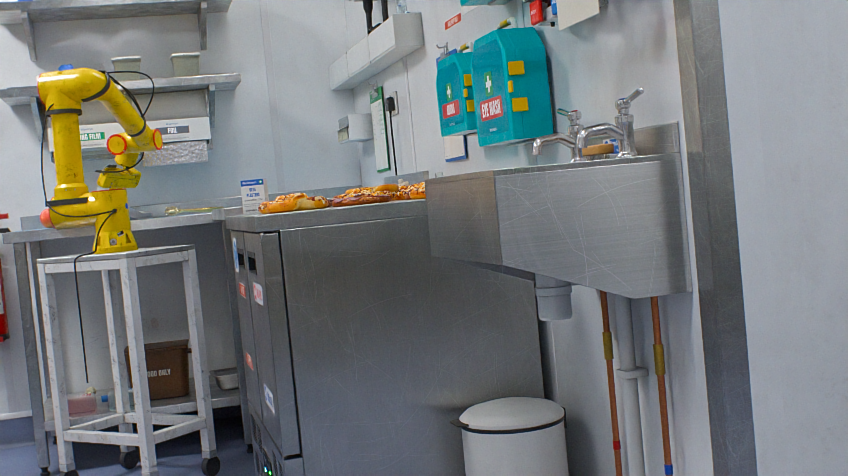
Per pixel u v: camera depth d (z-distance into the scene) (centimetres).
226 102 476.0
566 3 211.2
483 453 250.5
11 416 455.0
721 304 195.3
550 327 277.3
